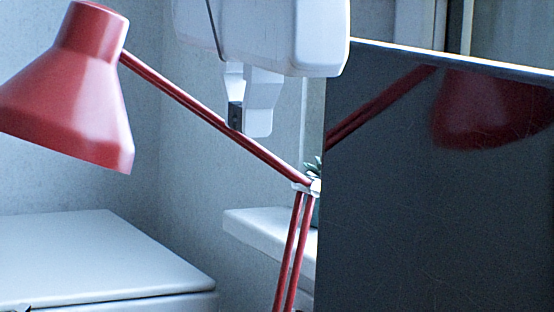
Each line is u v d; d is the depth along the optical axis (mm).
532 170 842
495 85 870
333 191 1062
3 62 1813
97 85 949
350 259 1046
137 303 1489
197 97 1811
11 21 1806
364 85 1011
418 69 946
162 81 1015
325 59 627
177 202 1904
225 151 1731
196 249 1845
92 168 1914
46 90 931
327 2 624
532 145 841
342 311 1062
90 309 1461
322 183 1078
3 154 1842
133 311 1488
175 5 787
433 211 942
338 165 1052
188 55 1834
